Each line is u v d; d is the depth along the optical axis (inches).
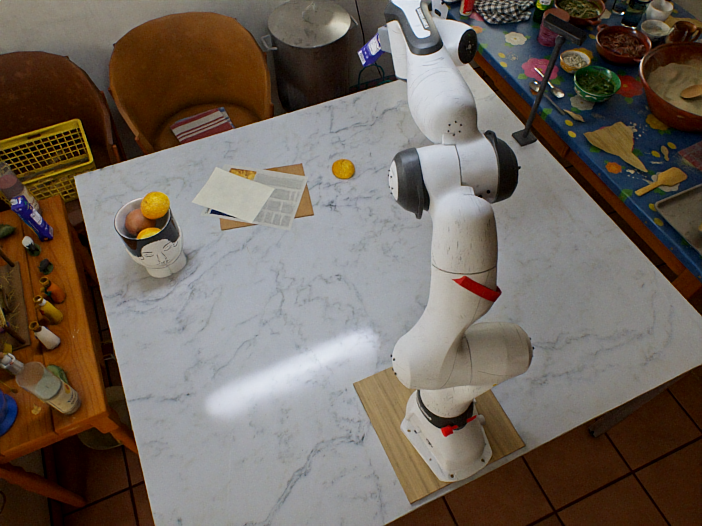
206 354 53.04
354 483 46.44
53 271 62.46
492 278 34.13
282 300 56.46
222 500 45.66
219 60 87.59
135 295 56.74
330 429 48.99
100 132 84.72
